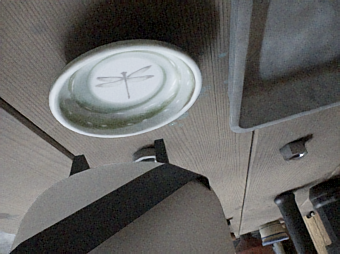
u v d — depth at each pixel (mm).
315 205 708
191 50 210
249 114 261
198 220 91
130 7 168
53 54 183
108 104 222
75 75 185
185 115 285
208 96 266
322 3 196
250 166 475
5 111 218
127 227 83
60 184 106
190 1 174
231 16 180
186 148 351
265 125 260
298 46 229
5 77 190
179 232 84
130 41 159
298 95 261
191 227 87
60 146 284
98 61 182
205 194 102
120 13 170
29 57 181
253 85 261
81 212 78
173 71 205
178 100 225
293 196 693
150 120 238
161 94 226
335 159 556
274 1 184
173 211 90
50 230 72
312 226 1543
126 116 235
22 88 202
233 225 940
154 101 231
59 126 250
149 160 342
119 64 190
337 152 519
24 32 165
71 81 187
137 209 80
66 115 202
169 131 305
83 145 287
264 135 374
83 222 75
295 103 259
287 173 558
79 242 68
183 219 88
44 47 177
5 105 215
